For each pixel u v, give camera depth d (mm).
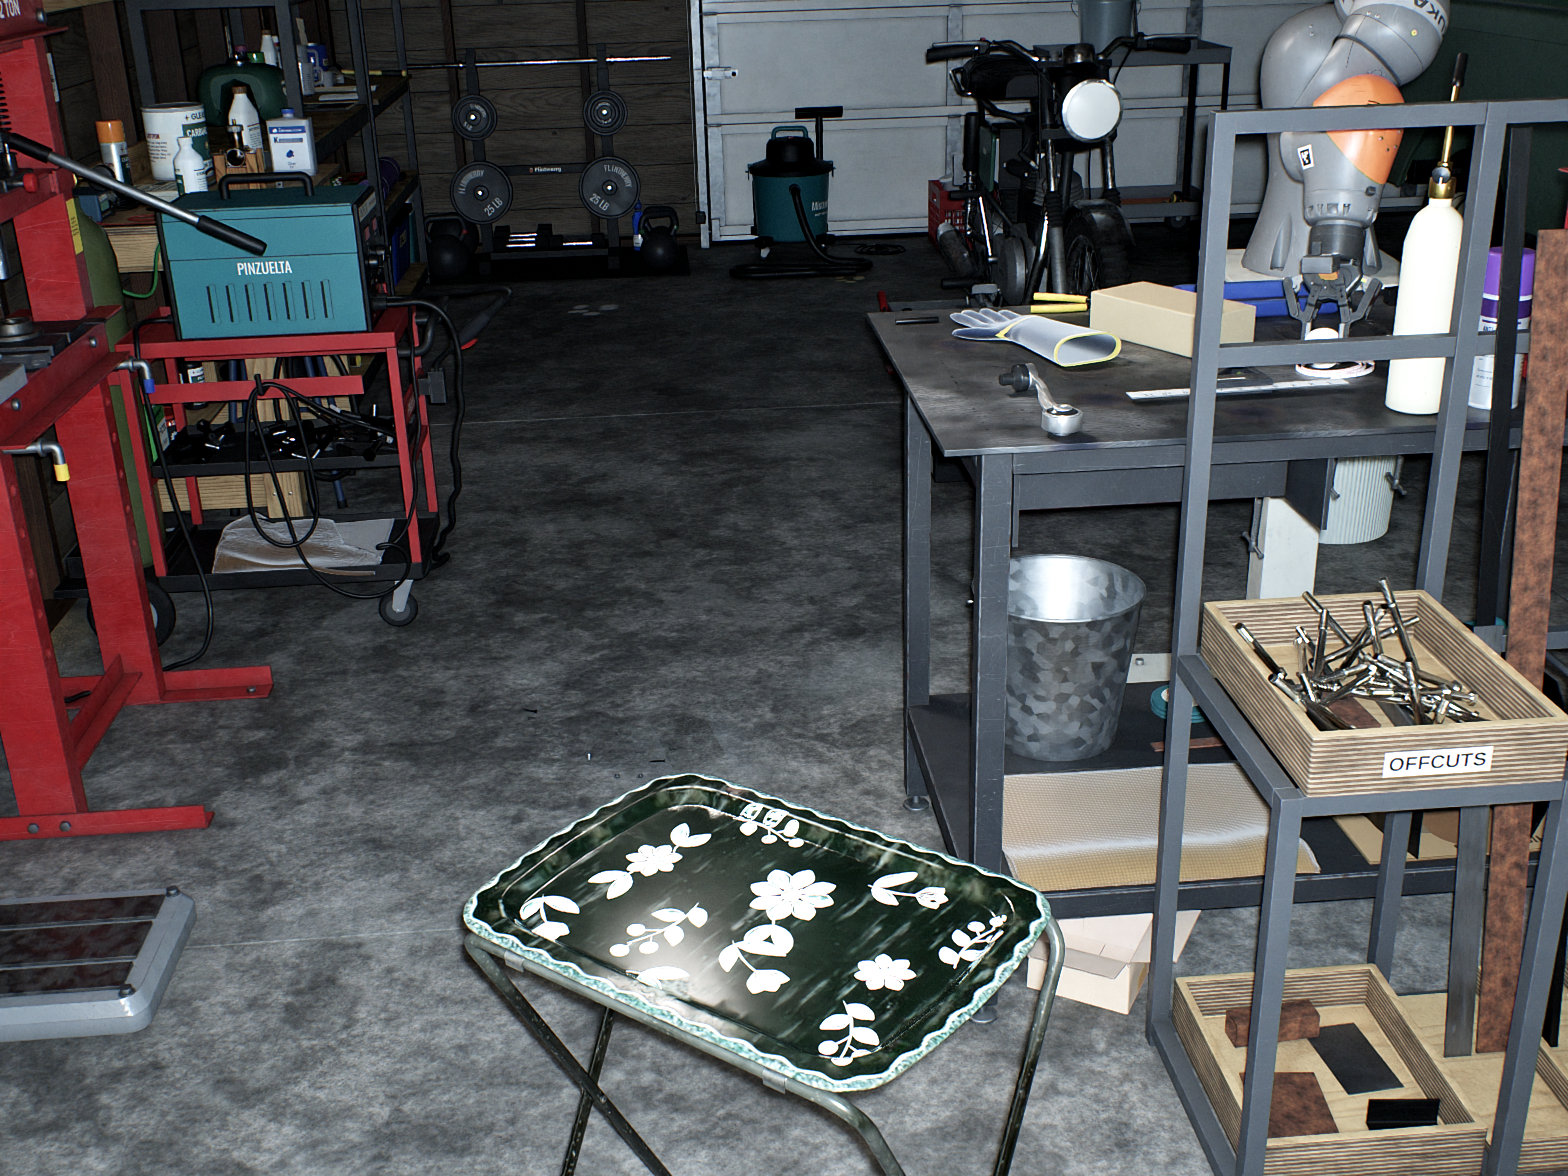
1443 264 2061
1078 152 8000
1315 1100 2180
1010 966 1479
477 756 3254
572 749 3270
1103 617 2600
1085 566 2836
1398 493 4504
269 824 3033
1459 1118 2091
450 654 3702
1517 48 5127
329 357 4979
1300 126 1900
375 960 2631
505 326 6579
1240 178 8112
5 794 3165
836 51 7731
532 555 4253
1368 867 2409
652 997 1450
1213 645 2086
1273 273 2907
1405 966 2543
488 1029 2462
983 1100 2287
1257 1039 1922
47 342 2897
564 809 3054
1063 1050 2381
